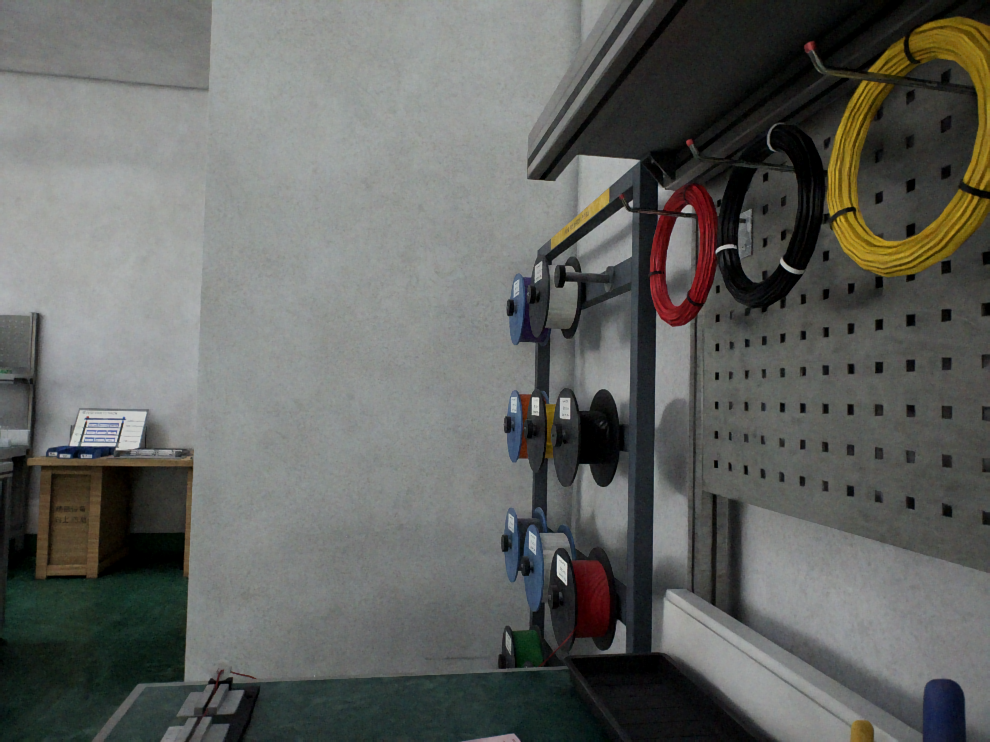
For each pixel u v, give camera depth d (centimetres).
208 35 436.9
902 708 67.5
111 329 498.2
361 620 170.1
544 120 89.0
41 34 440.6
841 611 76.6
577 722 79.8
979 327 53.2
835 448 69.3
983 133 42.5
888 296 62.8
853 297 67.4
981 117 42.5
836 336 69.7
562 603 116.5
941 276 57.0
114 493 462.4
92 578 431.5
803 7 61.5
